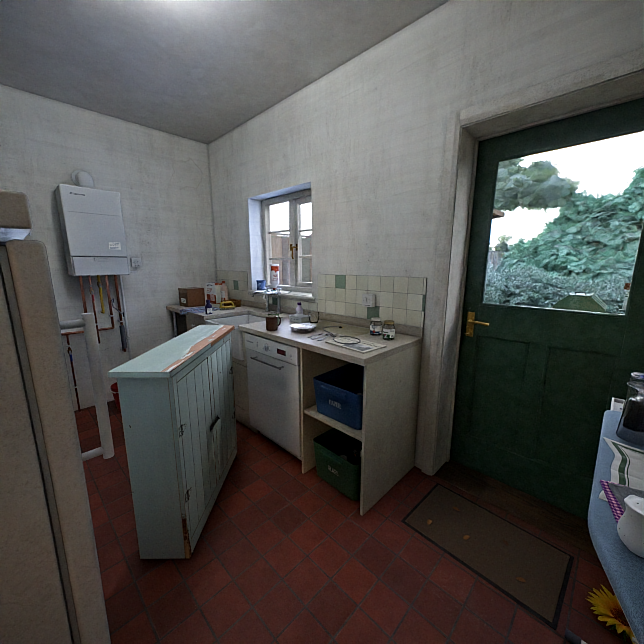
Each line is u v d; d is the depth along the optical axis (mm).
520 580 1328
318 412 1875
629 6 1145
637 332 1402
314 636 1135
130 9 1601
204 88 2304
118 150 2824
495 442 1913
